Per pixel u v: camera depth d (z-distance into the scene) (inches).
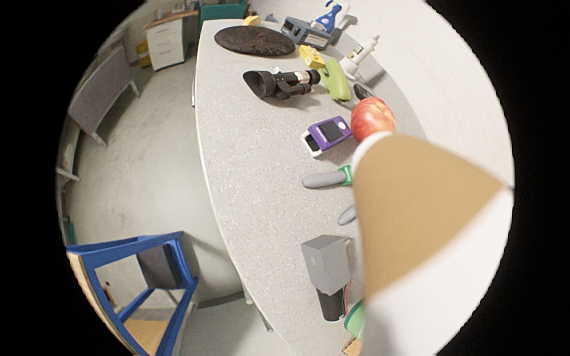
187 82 39.76
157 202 29.75
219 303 26.46
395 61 9.01
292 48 8.78
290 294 5.19
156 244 15.82
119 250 6.54
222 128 5.84
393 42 7.42
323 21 10.14
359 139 7.77
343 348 4.90
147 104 31.78
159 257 19.81
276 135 6.73
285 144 6.79
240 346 11.59
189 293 19.63
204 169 5.23
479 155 3.79
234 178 5.60
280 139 6.76
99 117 12.64
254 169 5.98
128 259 20.21
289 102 7.58
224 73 6.54
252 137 6.27
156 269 18.54
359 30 9.90
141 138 29.96
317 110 8.24
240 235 5.18
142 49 19.30
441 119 7.41
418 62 6.48
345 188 7.54
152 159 31.09
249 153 6.05
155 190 30.12
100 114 12.58
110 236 18.36
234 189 5.51
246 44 6.95
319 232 6.39
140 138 29.78
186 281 23.49
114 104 23.21
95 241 13.00
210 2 19.19
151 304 18.52
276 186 6.16
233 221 5.21
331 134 6.20
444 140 7.88
